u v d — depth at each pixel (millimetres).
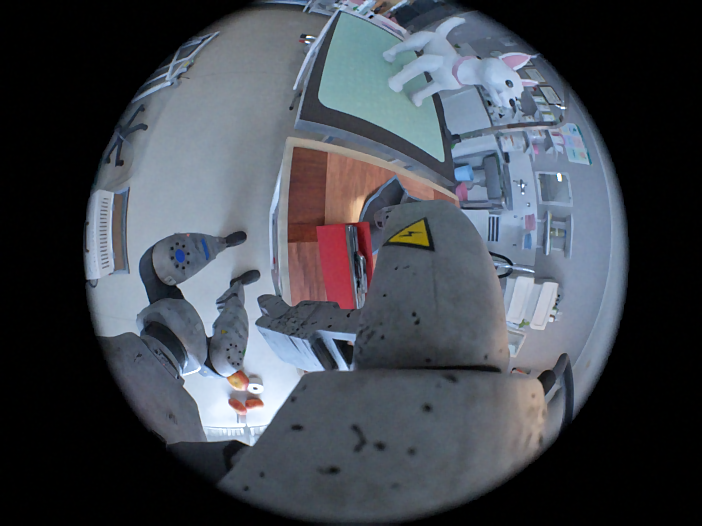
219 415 578
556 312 613
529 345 946
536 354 814
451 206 50
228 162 625
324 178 178
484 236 1488
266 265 849
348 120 203
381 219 146
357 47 162
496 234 1431
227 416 626
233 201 693
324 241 165
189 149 446
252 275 785
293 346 52
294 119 770
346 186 196
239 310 369
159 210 409
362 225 124
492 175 1133
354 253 122
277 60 512
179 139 372
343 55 157
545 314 701
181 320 132
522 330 1088
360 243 131
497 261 1441
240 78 440
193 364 122
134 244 293
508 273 1075
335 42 134
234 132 590
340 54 153
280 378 942
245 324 352
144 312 76
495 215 1412
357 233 120
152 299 106
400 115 256
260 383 806
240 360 247
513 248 1284
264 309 73
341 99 184
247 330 347
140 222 315
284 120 738
